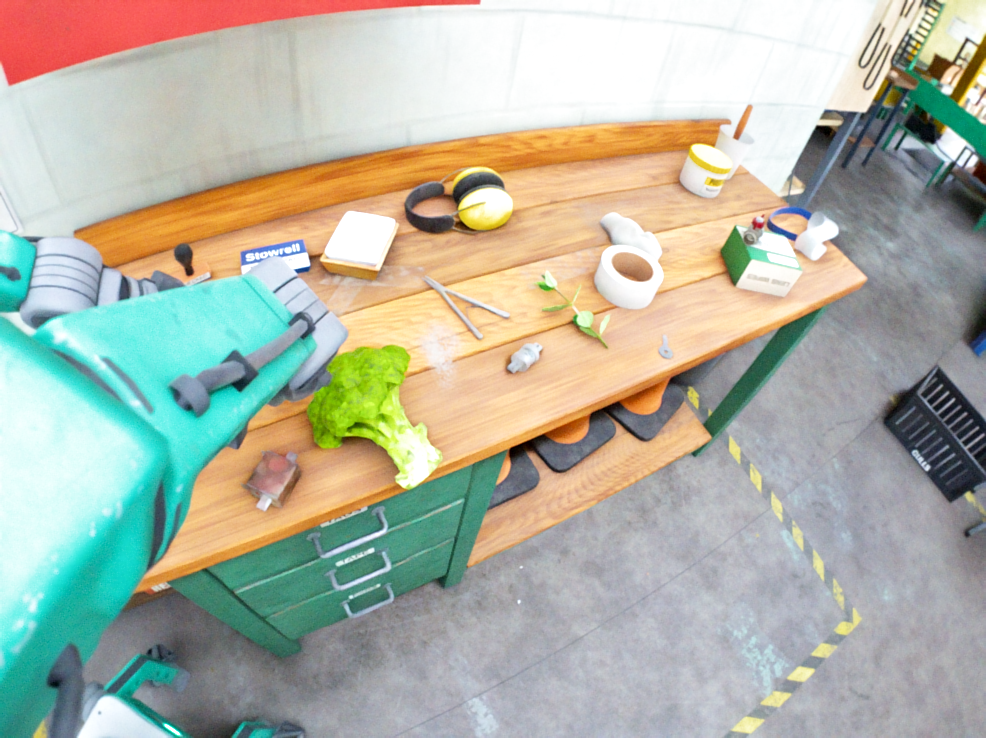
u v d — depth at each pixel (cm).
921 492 182.8
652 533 158.9
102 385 10.5
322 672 121.6
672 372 83.2
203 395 13.3
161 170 71.9
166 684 105.9
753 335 91.8
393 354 61.1
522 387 74.9
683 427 167.7
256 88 70.4
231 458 61.7
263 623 91.7
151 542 10.8
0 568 6.0
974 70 464.7
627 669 132.6
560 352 79.8
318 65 72.7
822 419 198.3
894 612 149.2
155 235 77.8
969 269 321.6
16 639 5.7
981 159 377.1
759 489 173.7
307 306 31.0
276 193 85.1
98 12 35.6
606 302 88.1
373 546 85.9
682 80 111.4
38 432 8.1
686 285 95.4
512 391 74.2
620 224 96.7
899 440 197.8
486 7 77.6
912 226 338.1
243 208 83.7
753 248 93.2
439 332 78.7
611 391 76.8
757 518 166.6
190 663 115.7
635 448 160.3
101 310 12.4
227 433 14.5
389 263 86.2
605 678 130.5
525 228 97.0
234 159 77.8
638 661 134.2
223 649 119.9
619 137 115.1
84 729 71.2
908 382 223.0
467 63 85.1
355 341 75.5
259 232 86.9
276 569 74.0
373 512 73.9
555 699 125.8
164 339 14.4
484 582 143.1
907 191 383.5
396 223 86.9
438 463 61.4
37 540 6.8
